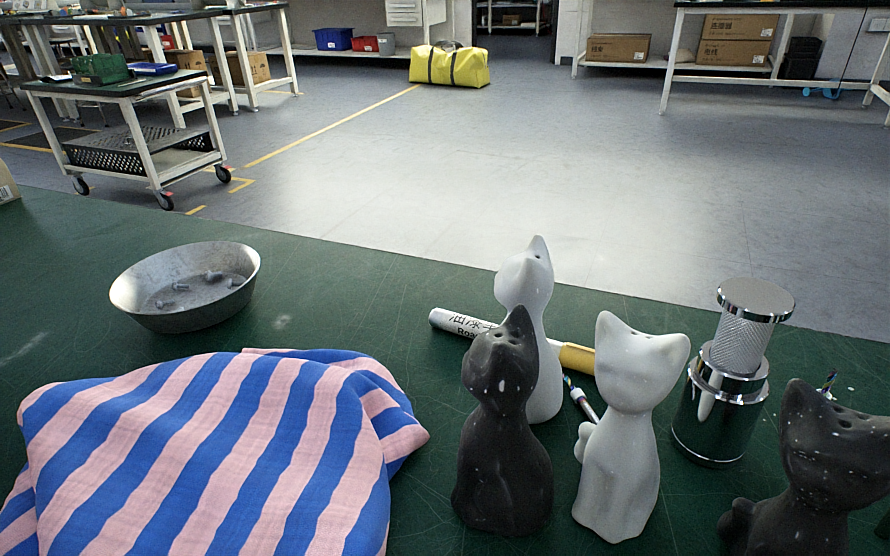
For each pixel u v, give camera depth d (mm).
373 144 3421
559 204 2493
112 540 230
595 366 216
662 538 244
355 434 274
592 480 237
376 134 3618
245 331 394
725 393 252
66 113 4239
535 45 7013
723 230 2206
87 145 2600
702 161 2936
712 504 258
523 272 253
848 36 4091
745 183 2640
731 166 2853
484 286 437
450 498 266
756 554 195
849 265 1932
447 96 4556
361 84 5140
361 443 270
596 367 214
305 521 231
